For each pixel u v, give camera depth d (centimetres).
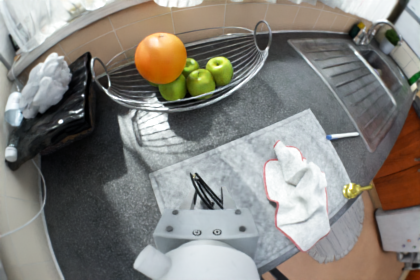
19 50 14.4
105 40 28.8
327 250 86.1
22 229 9.1
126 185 24.9
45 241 14.0
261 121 32.6
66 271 13.0
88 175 24.6
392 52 65.9
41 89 15.1
